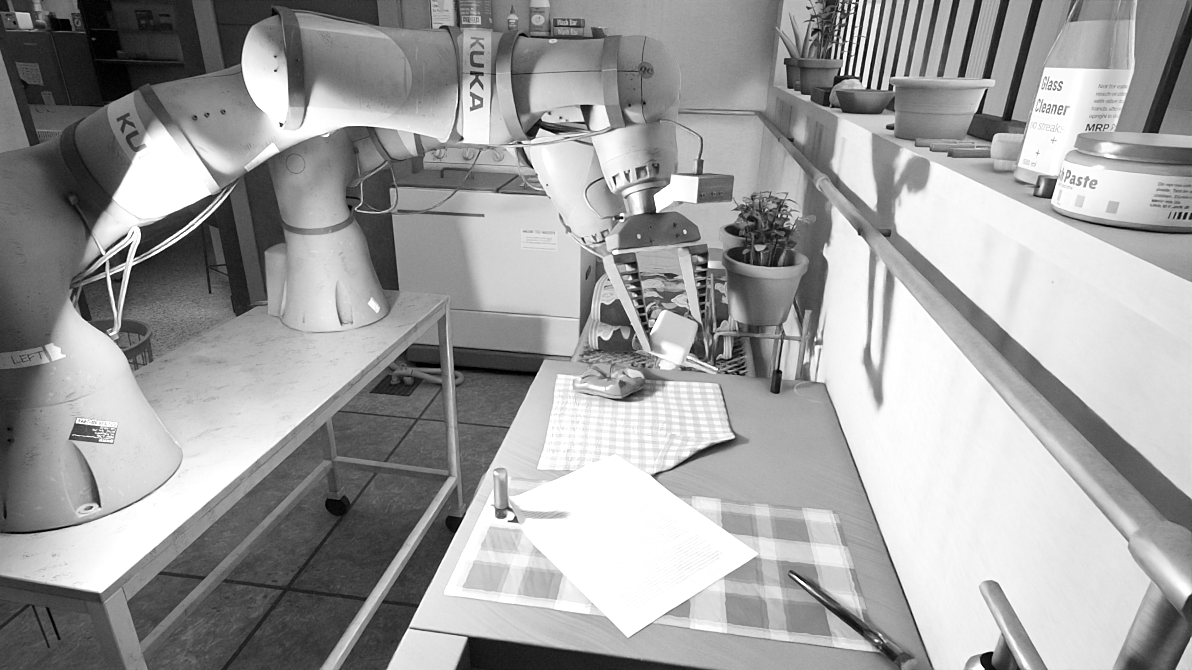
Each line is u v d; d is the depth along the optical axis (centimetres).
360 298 150.7
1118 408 44.1
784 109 221.6
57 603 80.1
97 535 86.4
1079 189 52.4
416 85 78.7
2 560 82.2
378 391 279.1
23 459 85.4
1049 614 50.1
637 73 80.6
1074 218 53.4
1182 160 47.8
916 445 79.3
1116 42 58.6
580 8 277.9
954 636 65.6
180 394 121.0
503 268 274.6
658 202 87.5
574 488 96.3
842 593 78.8
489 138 86.2
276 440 107.6
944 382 72.5
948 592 67.7
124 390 92.7
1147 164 48.7
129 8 523.6
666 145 86.4
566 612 75.4
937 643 69.4
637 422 113.9
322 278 146.2
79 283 88.8
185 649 160.0
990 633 58.7
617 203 111.4
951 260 73.2
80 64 509.2
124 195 80.1
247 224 327.0
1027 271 57.0
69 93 502.2
